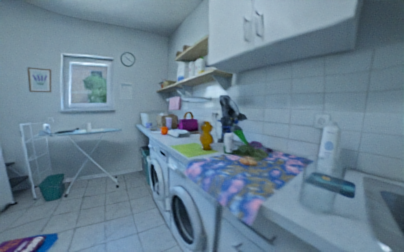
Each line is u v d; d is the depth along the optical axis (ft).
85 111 6.408
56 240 3.056
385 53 1.473
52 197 4.558
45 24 4.854
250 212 1.234
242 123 3.905
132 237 3.623
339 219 0.899
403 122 1.401
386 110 1.489
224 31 2.857
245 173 1.902
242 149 2.862
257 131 3.500
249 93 3.635
